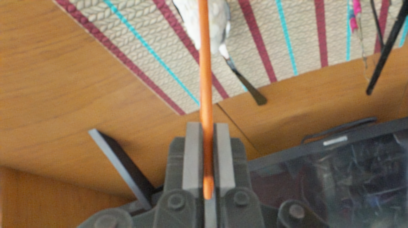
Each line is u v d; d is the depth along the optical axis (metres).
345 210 0.342
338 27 0.255
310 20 0.241
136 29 0.213
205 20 0.086
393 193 0.330
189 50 0.244
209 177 0.109
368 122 0.468
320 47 0.278
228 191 0.078
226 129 0.098
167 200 0.069
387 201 0.331
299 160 0.362
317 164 0.356
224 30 0.223
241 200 0.075
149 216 0.070
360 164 0.343
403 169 0.330
